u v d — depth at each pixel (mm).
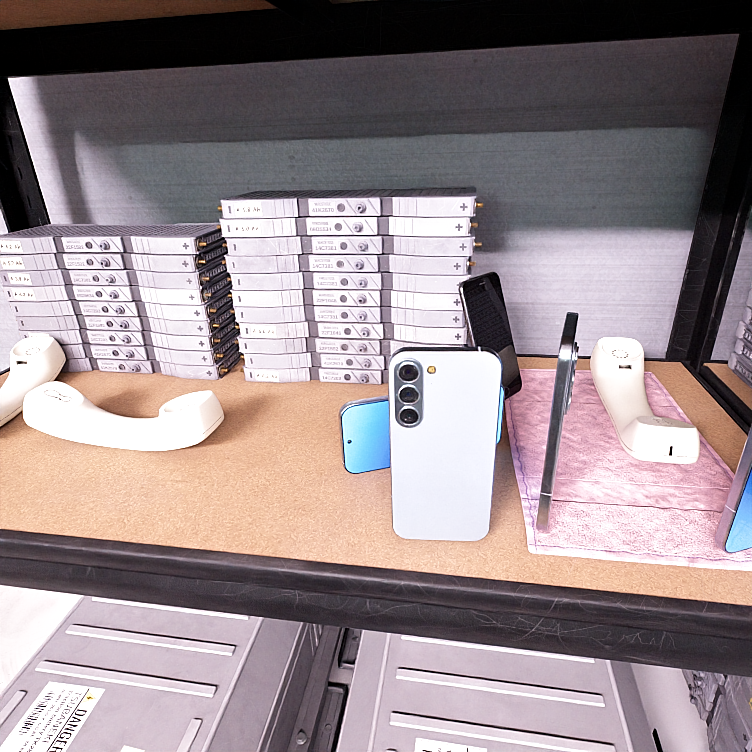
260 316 589
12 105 654
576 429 500
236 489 438
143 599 392
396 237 533
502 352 552
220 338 649
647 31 511
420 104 641
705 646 322
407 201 513
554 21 519
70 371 675
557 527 378
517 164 652
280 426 532
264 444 502
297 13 520
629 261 680
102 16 548
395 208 521
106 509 420
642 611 318
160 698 561
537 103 620
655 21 506
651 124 610
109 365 665
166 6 517
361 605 358
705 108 595
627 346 562
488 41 536
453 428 332
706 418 519
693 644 323
